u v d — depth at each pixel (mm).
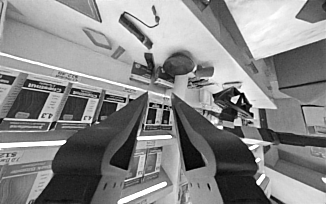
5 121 184
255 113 1371
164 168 452
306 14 257
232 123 258
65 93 244
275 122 2972
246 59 580
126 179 295
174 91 547
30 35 332
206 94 803
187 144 66
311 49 851
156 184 358
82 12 238
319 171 2940
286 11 263
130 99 335
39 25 326
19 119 194
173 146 429
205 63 404
